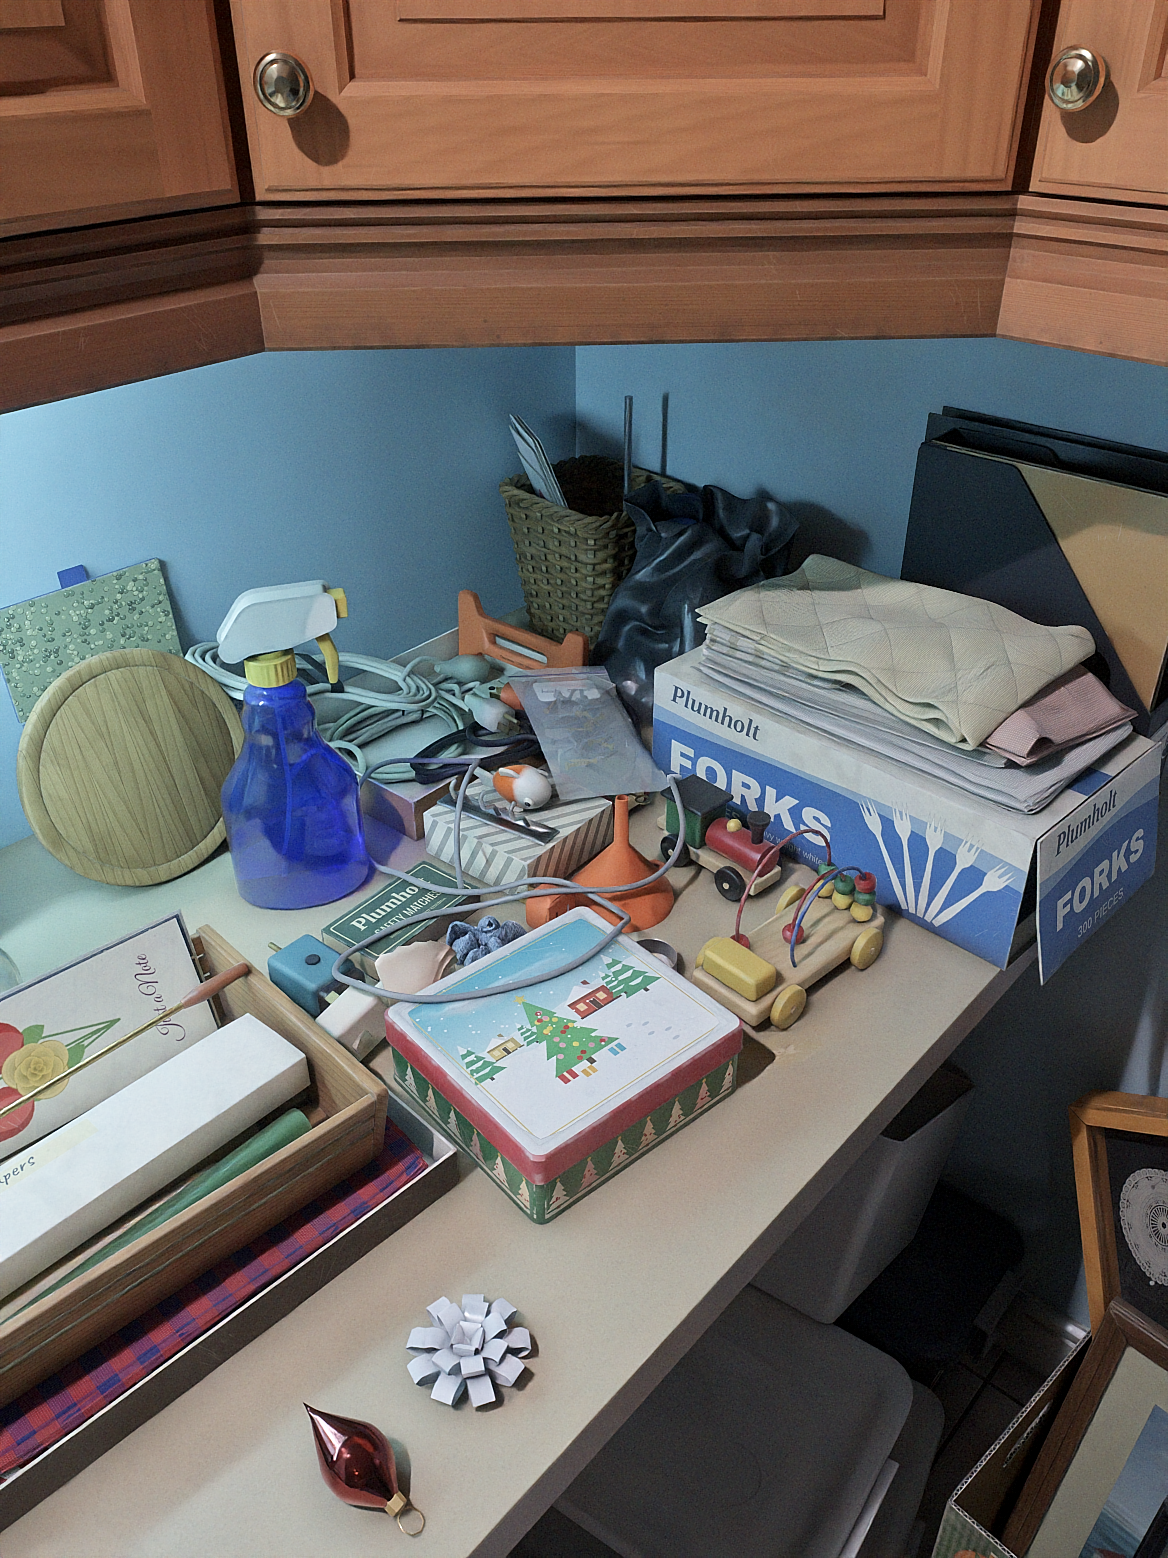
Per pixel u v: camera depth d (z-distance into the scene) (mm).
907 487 1172
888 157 673
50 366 628
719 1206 752
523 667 1272
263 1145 720
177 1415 645
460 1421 642
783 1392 1139
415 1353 668
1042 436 1036
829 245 711
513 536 1339
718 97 652
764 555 1206
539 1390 656
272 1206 694
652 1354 674
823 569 1092
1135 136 638
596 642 1250
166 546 1078
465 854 1012
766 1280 1203
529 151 661
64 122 583
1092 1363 1230
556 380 1367
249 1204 674
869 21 641
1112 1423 1235
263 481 1129
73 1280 608
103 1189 667
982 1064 1402
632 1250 727
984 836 892
